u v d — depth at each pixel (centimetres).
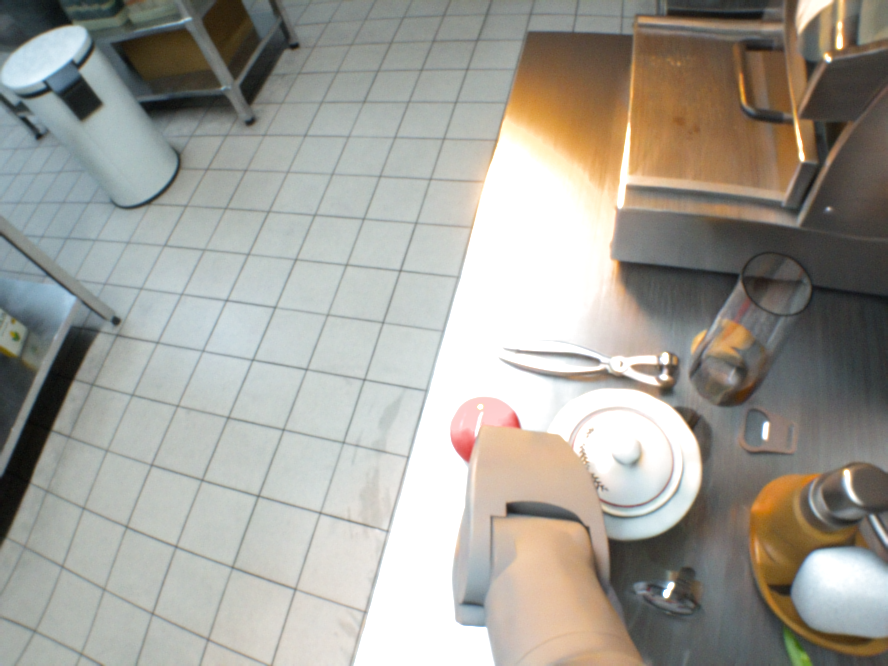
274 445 160.4
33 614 151.3
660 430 41.6
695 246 53.7
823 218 44.6
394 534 52.4
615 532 39.7
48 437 180.9
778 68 50.4
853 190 40.9
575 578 26.1
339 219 196.6
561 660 20.4
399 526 52.6
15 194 260.7
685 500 39.7
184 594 145.3
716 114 54.9
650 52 61.3
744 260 53.2
